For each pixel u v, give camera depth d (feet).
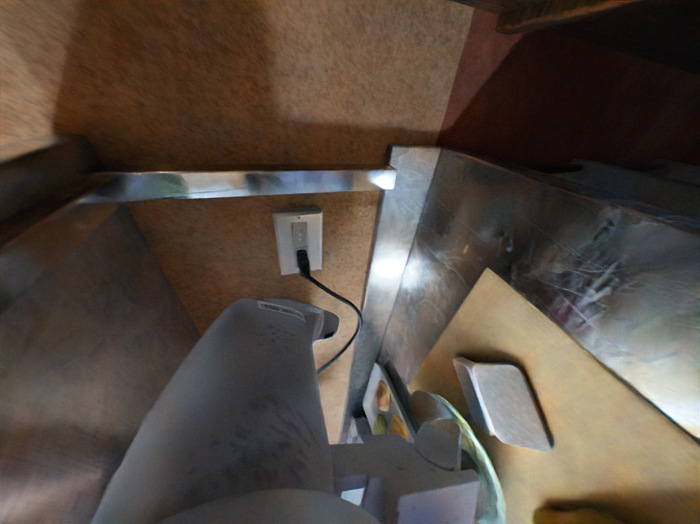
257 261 1.219
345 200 1.181
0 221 0.443
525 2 0.778
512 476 0.993
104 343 0.657
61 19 0.579
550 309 0.768
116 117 0.716
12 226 0.433
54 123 0.679
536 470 0.884
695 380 0.510
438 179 1.177
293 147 0.944
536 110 1.254
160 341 0.944
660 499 0.579
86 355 0.594
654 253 0.539
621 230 0.585
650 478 0.591
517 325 0.873
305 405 0.165
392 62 0.884
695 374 0.509
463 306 1.122
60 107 0.665
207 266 1.135
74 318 0.576
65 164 0.617
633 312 0.586
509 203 0.847
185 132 0.796
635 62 1.291
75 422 0.538
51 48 0.599
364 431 2.898
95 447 0.580
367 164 1.031
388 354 2.104
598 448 0.687
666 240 0.520
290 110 0.864
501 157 1.372
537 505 0.901
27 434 0.441
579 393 0.713
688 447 0.525
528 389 0.847
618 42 1.069
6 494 0.398
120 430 0.668
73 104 0.670
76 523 0.507
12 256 0.389
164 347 0.967
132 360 0.762
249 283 1.289
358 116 0.959
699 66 1.322
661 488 0.575
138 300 0.841
